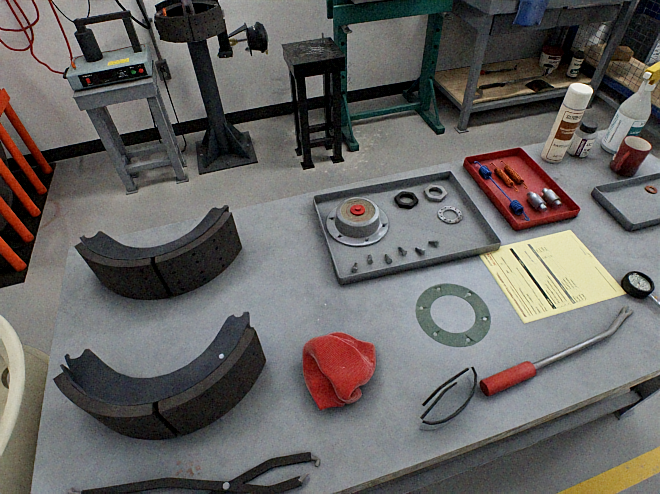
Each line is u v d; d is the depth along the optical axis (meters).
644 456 1.447
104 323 0.897
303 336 0.861
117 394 0.686
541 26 2.496
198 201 2.492
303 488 0.668
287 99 3.055
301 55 2.179
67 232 2.352
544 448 1.489
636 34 3.379
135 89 2.088
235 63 2.744
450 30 3.019
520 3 2.238
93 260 0.856
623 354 0.805
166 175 2.679
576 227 1.046
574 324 0.856
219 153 2.767
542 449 1.487
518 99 2.849
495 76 3.052
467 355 0.819
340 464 0.692
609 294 0.903
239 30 2.332
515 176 1.162
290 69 2.222
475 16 2.514
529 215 1.077
